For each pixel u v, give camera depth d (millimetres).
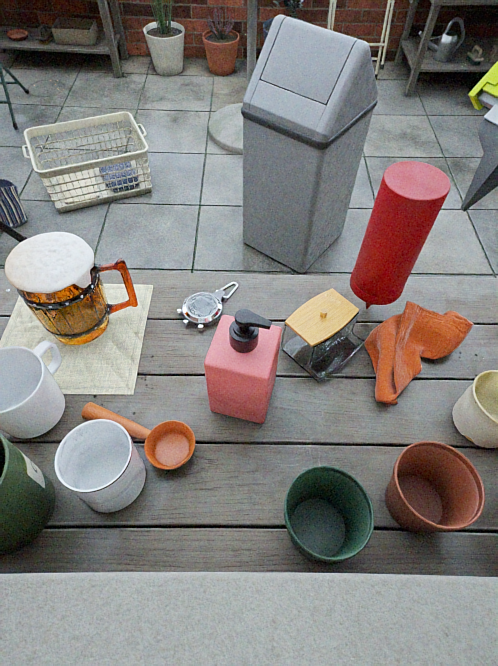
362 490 458
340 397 613
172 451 557
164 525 514
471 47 2912
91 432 506
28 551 493
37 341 655
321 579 370
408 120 2688
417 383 629
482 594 367
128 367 632
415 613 358
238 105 2619
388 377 603
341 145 1527
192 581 367
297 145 1478
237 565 488
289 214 1714
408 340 648
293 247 1826
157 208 2163
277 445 570
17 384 585
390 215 521
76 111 2660
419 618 356
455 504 498
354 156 1686
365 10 2892
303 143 1458
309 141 1431
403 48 2921
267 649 342
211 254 1985
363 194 2264
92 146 2455
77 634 346
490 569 493
